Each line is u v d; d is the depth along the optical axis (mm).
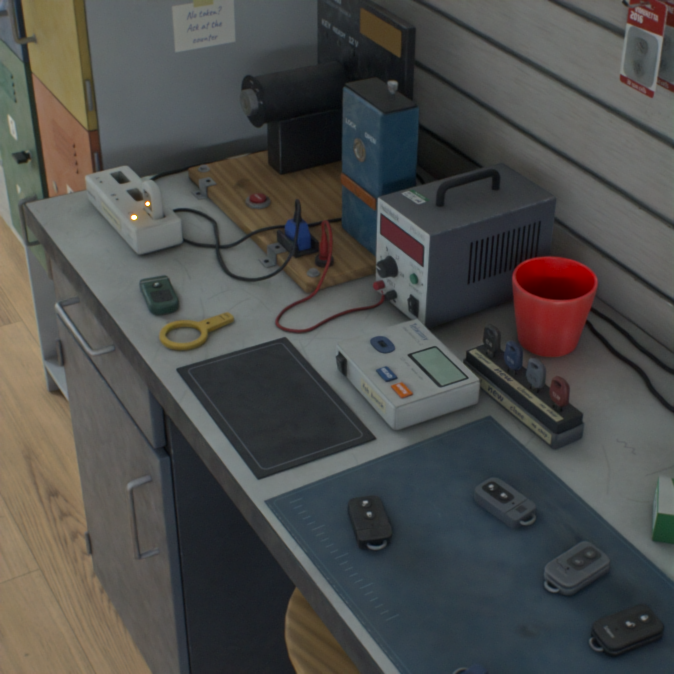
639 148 1536
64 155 2103
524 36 1672
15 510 2535
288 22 2045
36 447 2703
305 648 1436
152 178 1914
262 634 1951
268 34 2036
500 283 1626
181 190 1897
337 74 1873
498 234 1577
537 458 1393
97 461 1975
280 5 2020
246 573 1858
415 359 1478
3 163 2526
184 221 1817
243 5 1984
